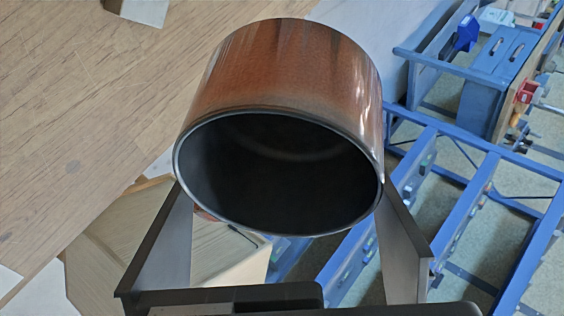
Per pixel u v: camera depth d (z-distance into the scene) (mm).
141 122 382
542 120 3089
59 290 1497
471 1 3189
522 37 2720
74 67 311
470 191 2329
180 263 158
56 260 1429
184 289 117
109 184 384
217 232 1208
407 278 129
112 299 1071
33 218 339
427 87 3263
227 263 1102
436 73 3289
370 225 2360
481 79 2589
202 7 380
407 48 3118
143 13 311
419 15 3022
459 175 2910
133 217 1193
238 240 1194
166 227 144
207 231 1203
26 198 326
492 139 2864
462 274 2558
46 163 327
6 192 312
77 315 1622
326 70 141
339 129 128
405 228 128
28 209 332
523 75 2498
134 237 1121
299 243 2792
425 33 3279
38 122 308
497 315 1940
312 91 132
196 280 1028
